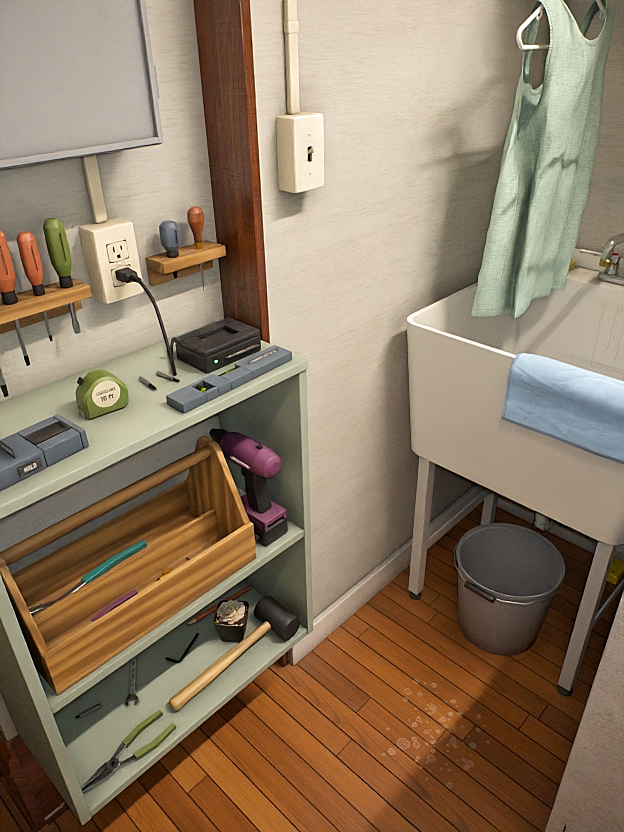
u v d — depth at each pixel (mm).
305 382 1121
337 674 1675
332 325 1335
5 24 735
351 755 1490
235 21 944
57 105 807
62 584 1149
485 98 1441
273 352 1085
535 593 1795
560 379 1196
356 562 1777
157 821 1375
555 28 1167
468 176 1502
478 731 1535
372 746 1508
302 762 1478
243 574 1192
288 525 1296
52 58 783
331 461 1512
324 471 1505
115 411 962
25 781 1285
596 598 1425
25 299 929
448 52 1294
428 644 1750
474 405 1394
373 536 1795
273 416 1204
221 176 1101
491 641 1689
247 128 1013
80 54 805
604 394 1146
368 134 1211
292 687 1645
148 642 1068
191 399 956
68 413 959
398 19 1162
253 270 1139
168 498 1263
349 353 1412
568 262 1575
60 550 1123
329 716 1574
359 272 1338
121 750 1196
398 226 1378
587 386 1166
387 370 1547
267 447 1182
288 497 1278
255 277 1143
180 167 1074
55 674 957
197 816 1382
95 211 984
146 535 1255
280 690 1638
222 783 1441
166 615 1091
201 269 1140
